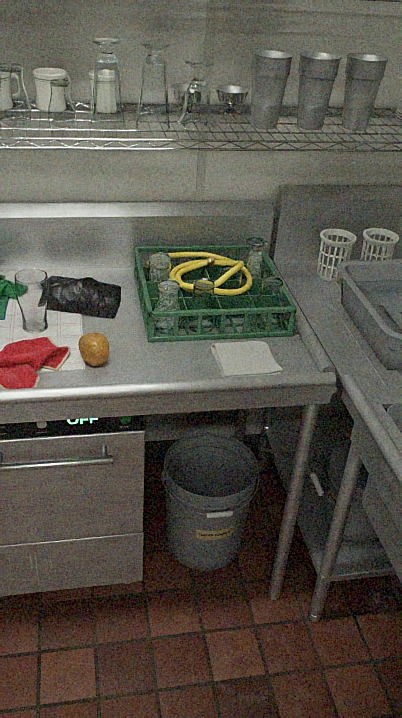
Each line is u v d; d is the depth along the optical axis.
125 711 1.837
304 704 1.885
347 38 1.880
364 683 1.947
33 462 1.664
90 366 1.663
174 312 1.729
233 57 1.856
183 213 2.049
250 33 1.829
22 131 1.870
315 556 2.033
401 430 1.650
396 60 1.938
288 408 2.628
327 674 1.962
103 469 1.787
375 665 1.997
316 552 2.046
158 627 2.054
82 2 1.717
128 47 1.796
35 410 1.522
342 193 2.114
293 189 2.088
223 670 1.952
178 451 2.234
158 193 2.040
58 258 2.055
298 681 1.939
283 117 1.975
